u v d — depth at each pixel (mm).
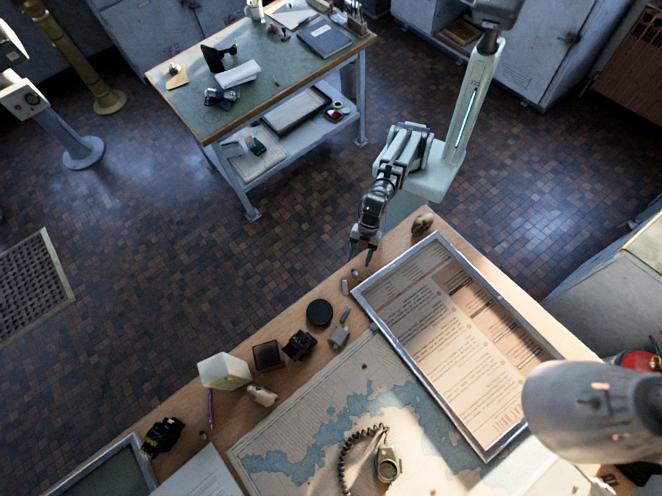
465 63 3000
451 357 1060
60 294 2456
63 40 2707
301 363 1106
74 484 1019
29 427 2085
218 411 1070
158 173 2847
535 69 2473
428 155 1486
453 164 1516
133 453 1032
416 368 1050
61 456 1997
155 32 3070
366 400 1037
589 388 480
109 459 1038
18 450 2035
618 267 1366
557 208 2342
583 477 666
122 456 1038
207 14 3228
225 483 975
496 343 1064
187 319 2278
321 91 2588
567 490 660
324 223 2480
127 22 2894
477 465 939
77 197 2828
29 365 2254
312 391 1063
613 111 2639
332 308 1145
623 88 2398
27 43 3108
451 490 921
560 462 680
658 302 1315
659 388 414
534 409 571
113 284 2447
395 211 1815
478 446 947
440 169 1523
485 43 1044
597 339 1713
